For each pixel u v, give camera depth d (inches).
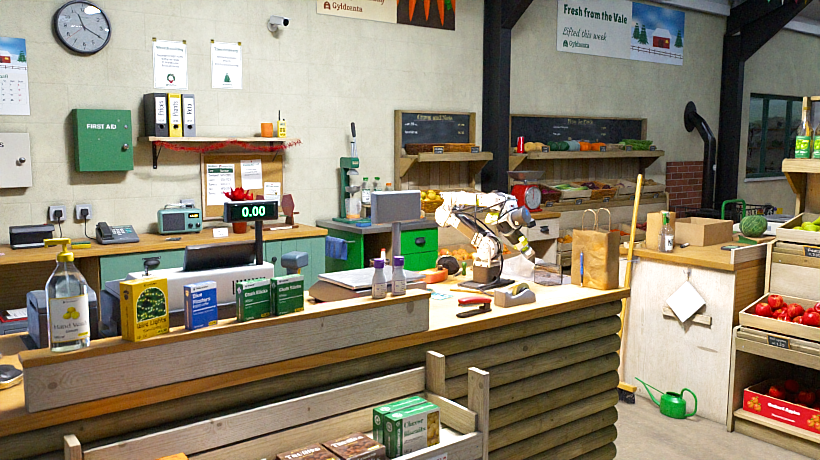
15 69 149.31
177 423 64.68
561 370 97.59
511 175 220.10
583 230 107.51
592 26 262.66
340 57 197.89
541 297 97.20
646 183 273.06
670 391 151.44
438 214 106.72
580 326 99.24
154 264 151.60
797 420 130.09
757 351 132.32
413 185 217.41
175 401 63.78
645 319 155.30
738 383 138.00
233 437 65.75
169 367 62.27
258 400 69.17
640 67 283.49
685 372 148.20
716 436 136.24
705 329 143.81
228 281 76.47
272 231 173.26
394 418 68.53
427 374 80.08
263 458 67.91
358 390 74.08
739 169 339.52
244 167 182.75
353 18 199.26
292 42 188.40
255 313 67.59
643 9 280.70
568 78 257.54
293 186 192.74
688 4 294.76
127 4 161.99
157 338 61.30
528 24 242.23
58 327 56.59
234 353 65.97
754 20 308.33
